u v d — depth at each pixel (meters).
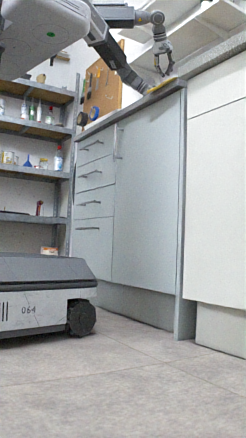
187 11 1.906
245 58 0.965
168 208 1.258
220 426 0.574
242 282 0.920
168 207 1.259
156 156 1.344
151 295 1.406
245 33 0.930
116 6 1.441
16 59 1.346
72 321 1.126
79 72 3.206
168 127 1.296
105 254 1.614
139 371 0.856
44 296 1.044
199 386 0.764
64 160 3.311
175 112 1.267
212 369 0.881
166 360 0.951
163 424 0.582
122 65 1.540
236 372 0.857
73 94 3.052
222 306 1.054
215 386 0.764
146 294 1.435
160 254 1.275
